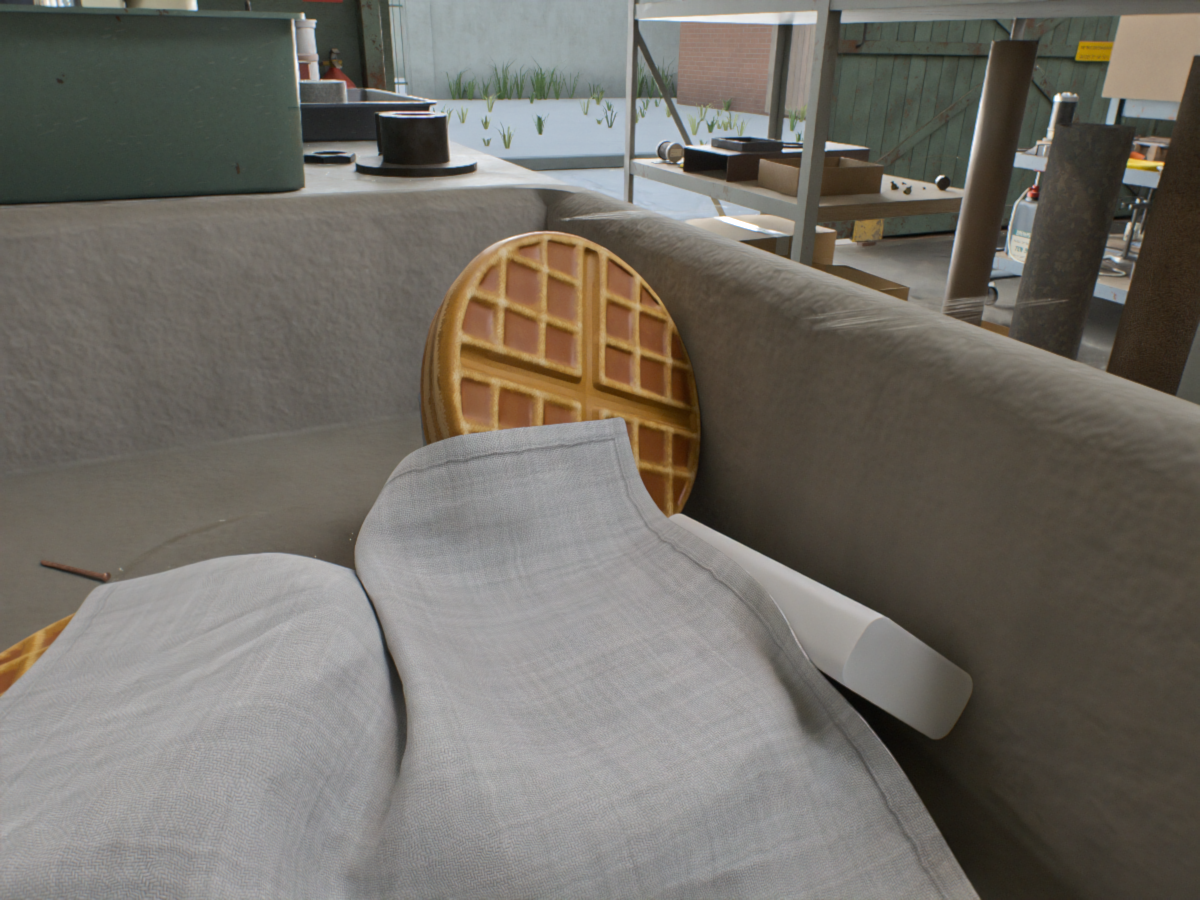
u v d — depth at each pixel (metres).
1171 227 1.417
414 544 0.387
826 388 0.398
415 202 0.644
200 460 0.626
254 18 0.635
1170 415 0.268
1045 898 0.312
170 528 0.538
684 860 0.277
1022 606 0.314
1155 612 0.268
